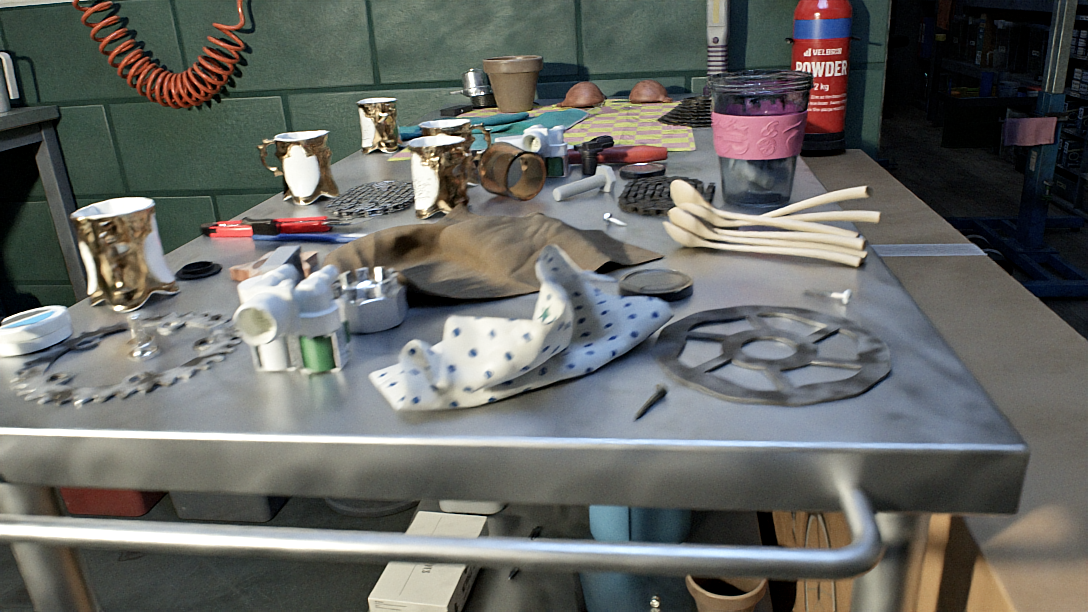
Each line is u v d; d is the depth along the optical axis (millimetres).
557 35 1667
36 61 1838
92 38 1726
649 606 1212
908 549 448
